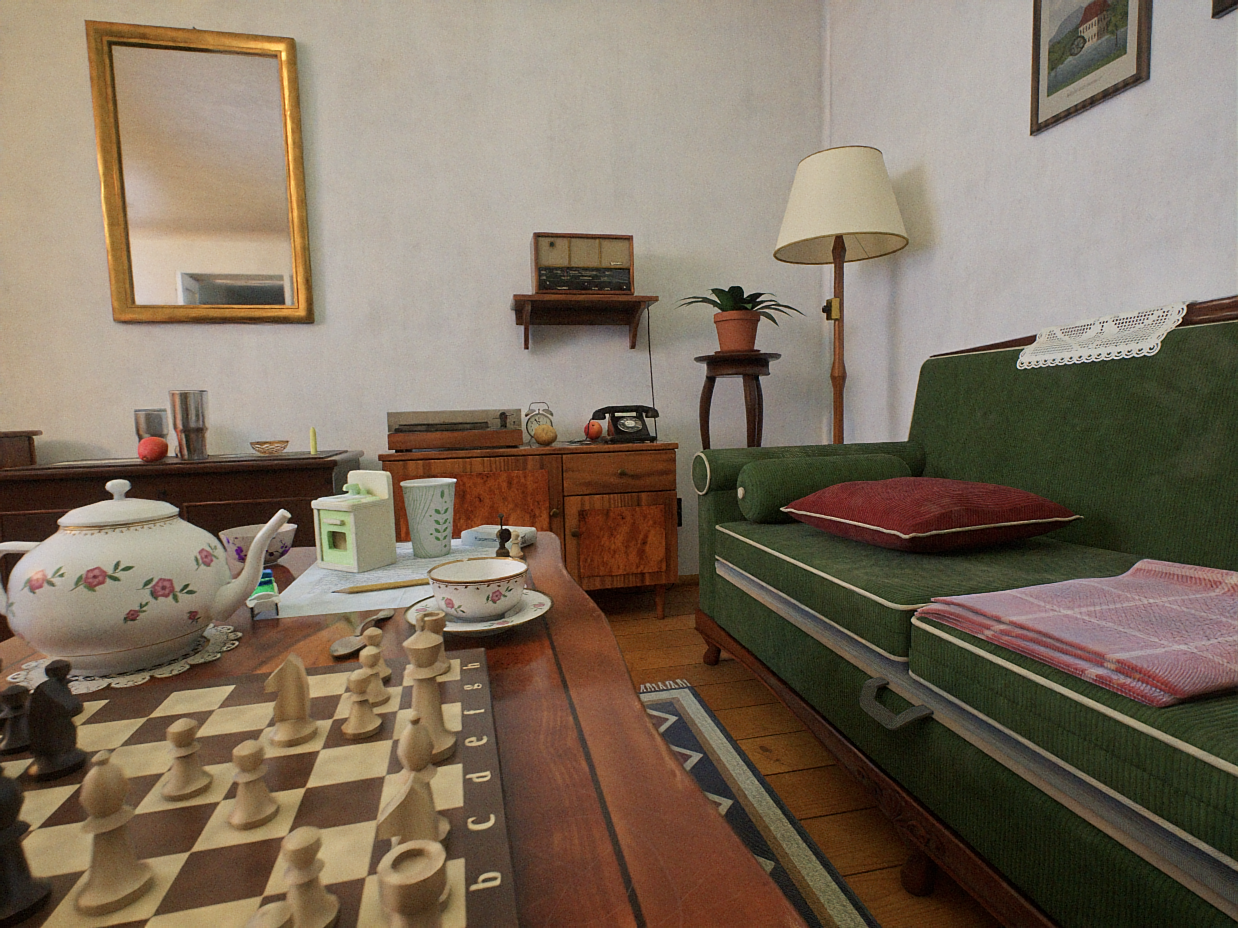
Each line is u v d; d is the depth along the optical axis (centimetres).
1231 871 55.3
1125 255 148.2
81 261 216.0
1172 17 136.1
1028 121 172.1
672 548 220.4
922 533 112.1
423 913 21.5
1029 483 147.2
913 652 91.9
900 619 96.1
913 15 213.9
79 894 26.0
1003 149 180.5
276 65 222.7
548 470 209.3
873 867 103.6
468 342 244.3
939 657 87.0
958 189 197.8
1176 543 115.6
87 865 28.6
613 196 251.5
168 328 223.0
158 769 36.3
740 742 143.1
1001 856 77.4
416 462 200.4
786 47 261.4
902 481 133.9
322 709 43.2
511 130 241.6
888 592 100.3
